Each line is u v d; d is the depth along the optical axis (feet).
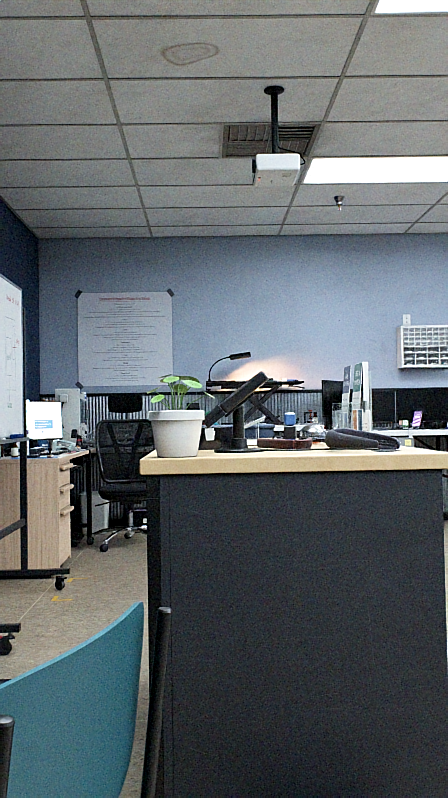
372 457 4.823
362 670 4.798
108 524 23.460
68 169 17.720
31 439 19.547
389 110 14.637
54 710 2.441
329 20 11.270
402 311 24.532
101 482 24.108
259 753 4.769
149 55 12.246
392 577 4.819
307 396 24.320
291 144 16.433
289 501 4.821
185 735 4.764
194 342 24.368
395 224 23.413
